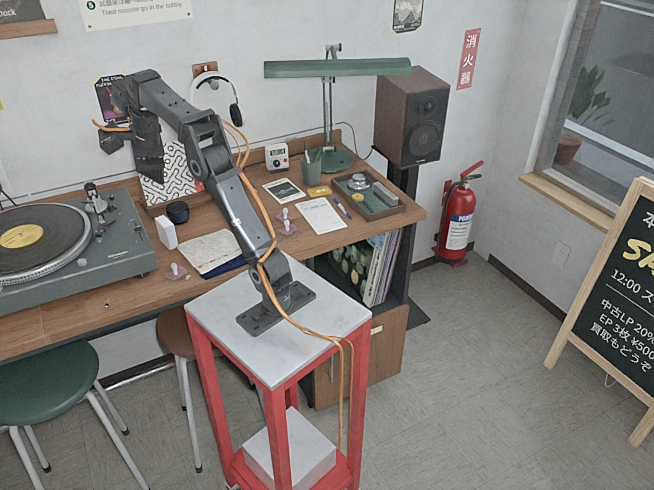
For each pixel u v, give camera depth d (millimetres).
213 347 1523
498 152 2464
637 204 1730
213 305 1224
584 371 2193
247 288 1271
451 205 2367
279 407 1100
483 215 2692
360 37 1813
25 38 1350
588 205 2159
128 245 1331
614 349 1910
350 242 1522
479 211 2695
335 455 1593
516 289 2597
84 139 1559
